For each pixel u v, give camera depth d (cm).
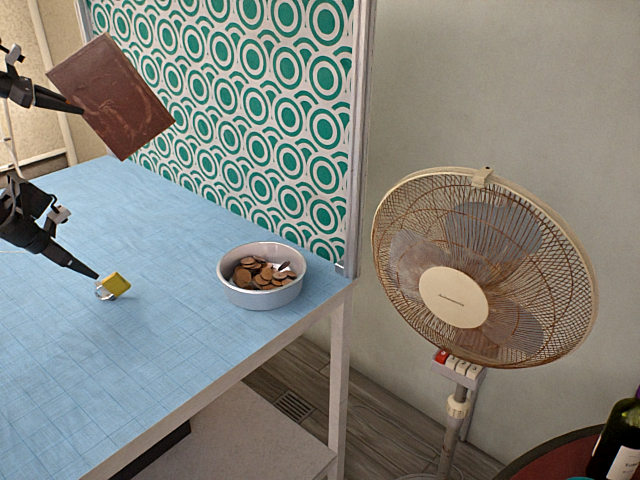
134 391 105.0
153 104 124.4
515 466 111.4
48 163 336.4
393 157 172.6
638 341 142.4
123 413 100.5
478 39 138.5
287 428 179.7
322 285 134.1
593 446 115.8
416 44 150.9
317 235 141.9
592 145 130.2
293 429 179.4
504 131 143.8
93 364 110.9
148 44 158.1
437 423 210.2
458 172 95.8
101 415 100.1
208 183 167.0
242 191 156.6
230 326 121.0
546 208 88.8
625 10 114.6
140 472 165.6
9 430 97.1
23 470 90.4
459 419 140.0
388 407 216.5
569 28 123.2
